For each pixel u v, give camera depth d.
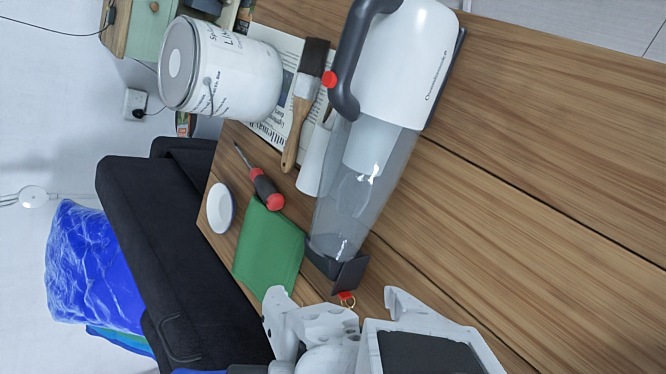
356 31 0.353
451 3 1.265
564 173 0.359
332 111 0.533
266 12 0.708
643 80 0.317
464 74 0.430
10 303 1.968
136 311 1.320
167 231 1.030
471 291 0.423
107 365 2.610
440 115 0.452
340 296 0.502
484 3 1.185
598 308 0.339
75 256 1.310
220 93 0.594
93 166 1.883
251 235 0.699
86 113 1.744
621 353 0.327
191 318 0.809
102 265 1.295
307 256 0.516
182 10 1.747
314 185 0.546
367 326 0.095
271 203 0.641
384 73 0.385
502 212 0.400
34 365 2.246
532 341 0.378
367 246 0.531
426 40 0.372
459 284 0.433
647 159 0.315
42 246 1.924
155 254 0.945
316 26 0.609
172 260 0.937
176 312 0.824
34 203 1.523
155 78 1.857
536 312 0.375
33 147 1.680
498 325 0.402
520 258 0.386
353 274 0.511
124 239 1.052
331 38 0.584
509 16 1.131
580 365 0.348
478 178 0.418
